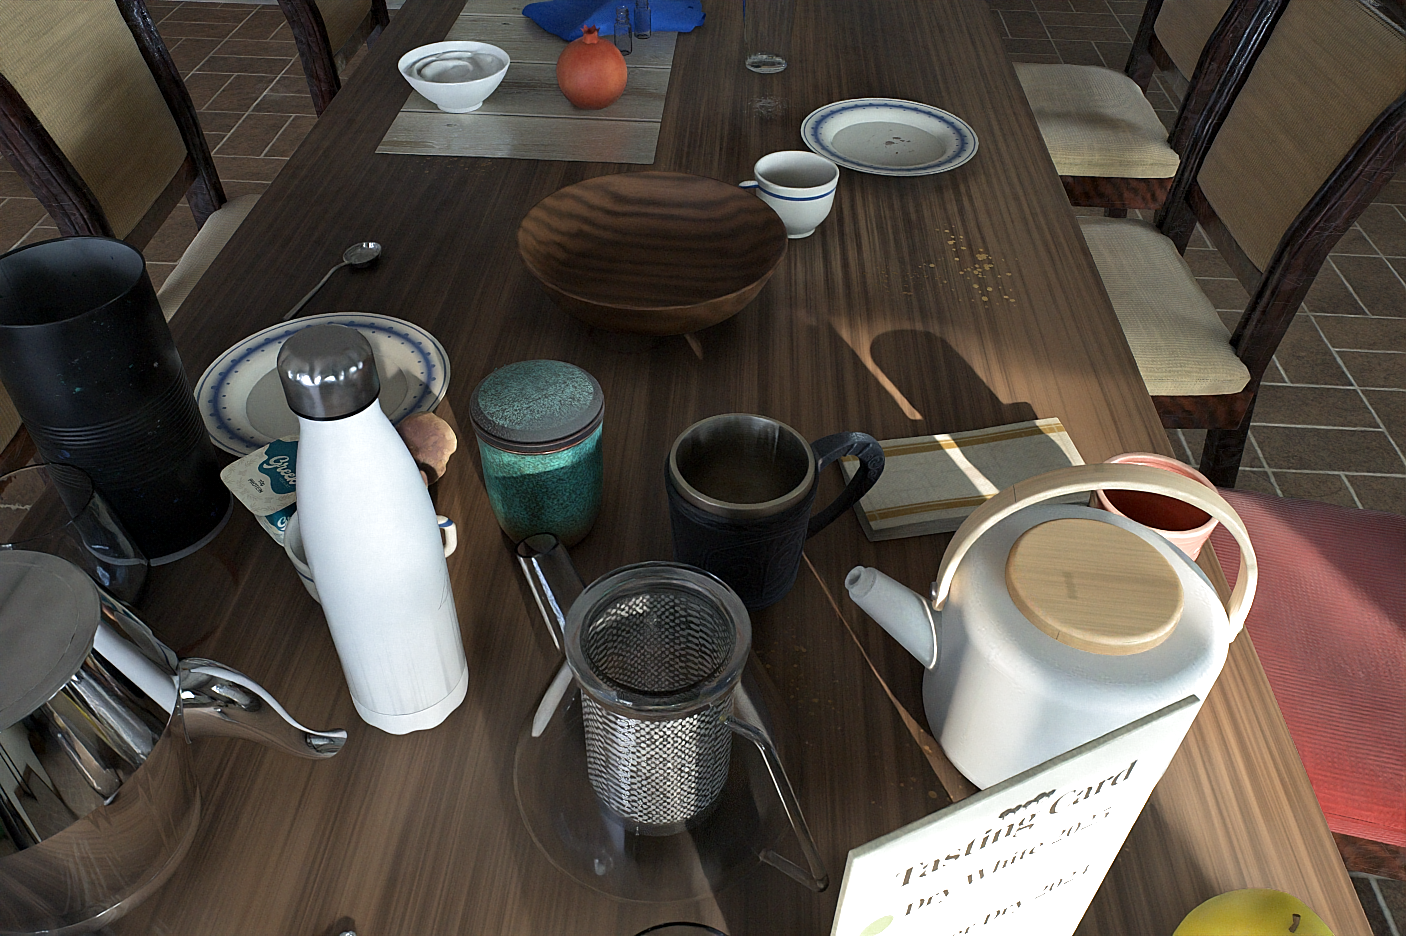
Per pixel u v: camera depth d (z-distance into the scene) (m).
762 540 0.667
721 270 1.002
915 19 1.554
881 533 0.771
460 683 0.646
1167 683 0.528
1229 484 1.587
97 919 0.523
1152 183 1.926
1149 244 1.646
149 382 0.671
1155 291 1.545
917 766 0.637
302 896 0.572
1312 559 1.159
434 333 0.955
